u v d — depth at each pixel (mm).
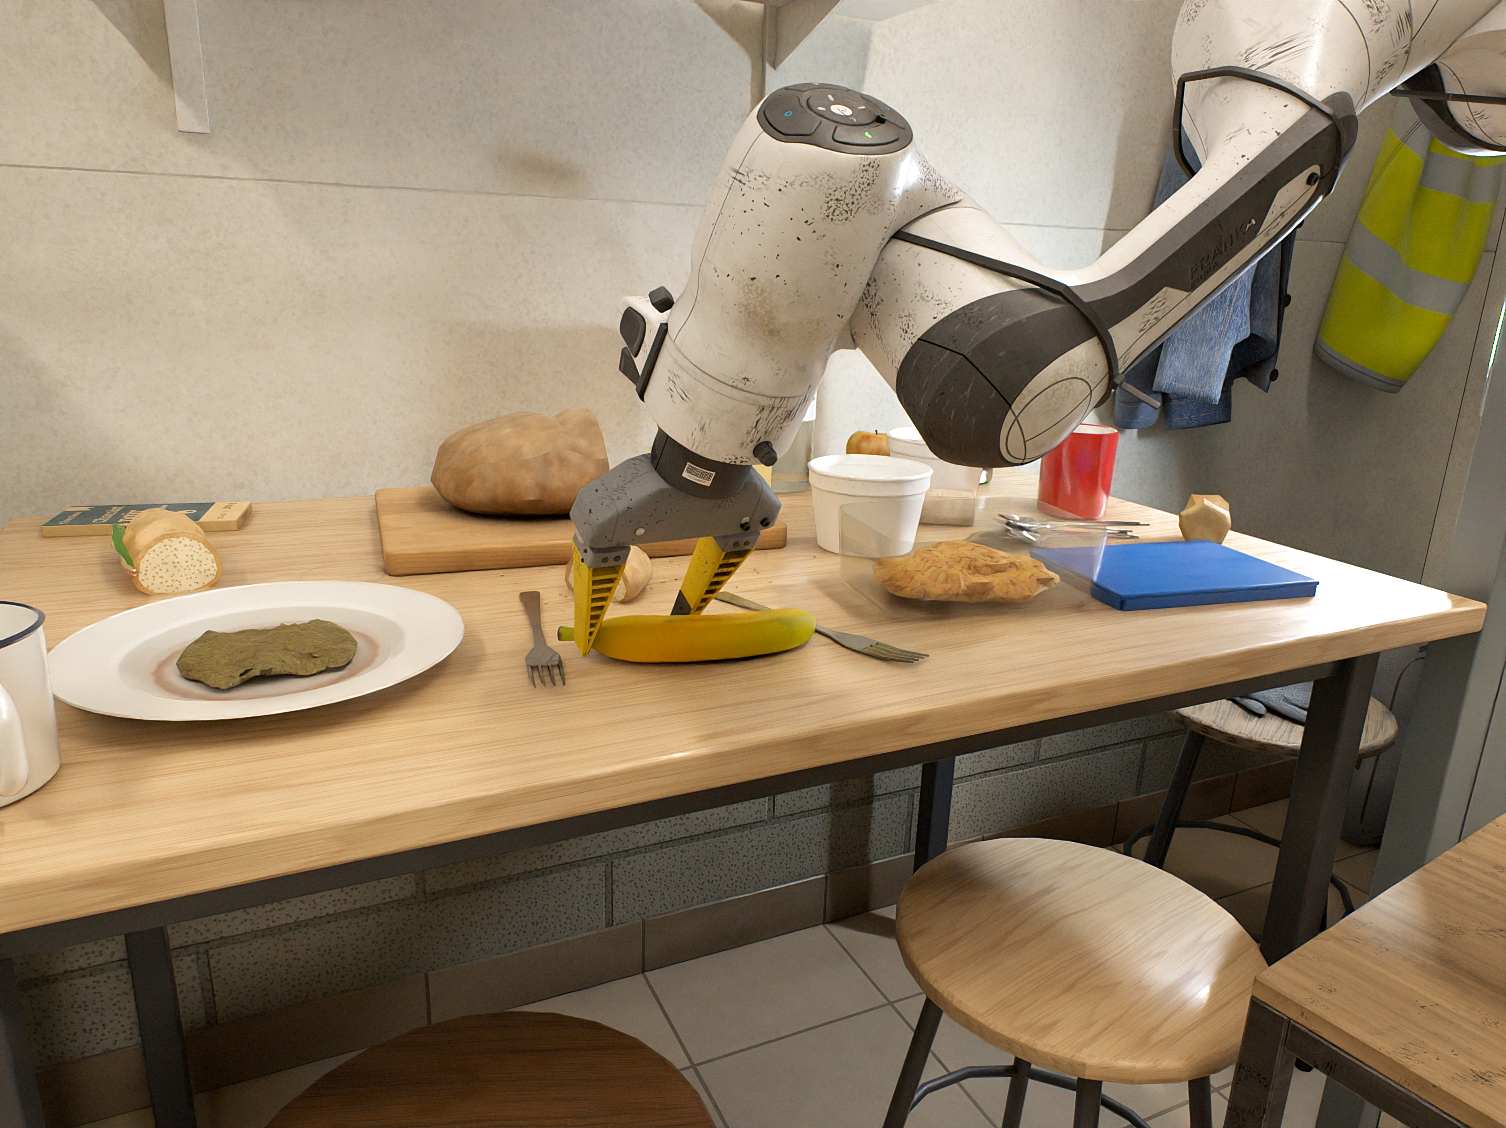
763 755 579
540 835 599
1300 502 1836
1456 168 1586
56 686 570
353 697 612
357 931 1289
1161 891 945
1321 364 1761
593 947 1441
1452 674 918
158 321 1022
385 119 1058
